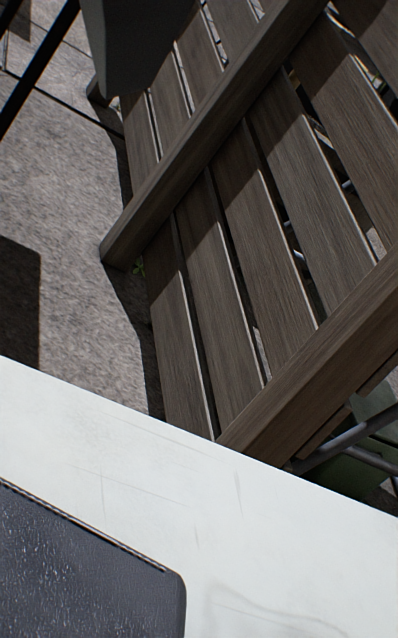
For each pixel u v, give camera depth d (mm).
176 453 415
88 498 358
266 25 1827
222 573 375
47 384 394
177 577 330
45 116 2486
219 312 1678
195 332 1752
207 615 352
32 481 346
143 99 2537
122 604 304
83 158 2439
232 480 426
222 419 1522
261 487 437
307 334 1411
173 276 1909
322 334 1246
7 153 2199
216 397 1567
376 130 1475
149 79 156
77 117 2612
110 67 146
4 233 1934
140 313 2040
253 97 1898
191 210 1965
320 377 1227
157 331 1869
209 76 2186
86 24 142
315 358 1238
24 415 370
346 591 418
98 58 145
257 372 1489
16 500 309
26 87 1484
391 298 1159
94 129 2624
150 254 2060
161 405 1831
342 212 1464
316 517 447
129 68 149
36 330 1756
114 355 1858
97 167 2453
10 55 2638
